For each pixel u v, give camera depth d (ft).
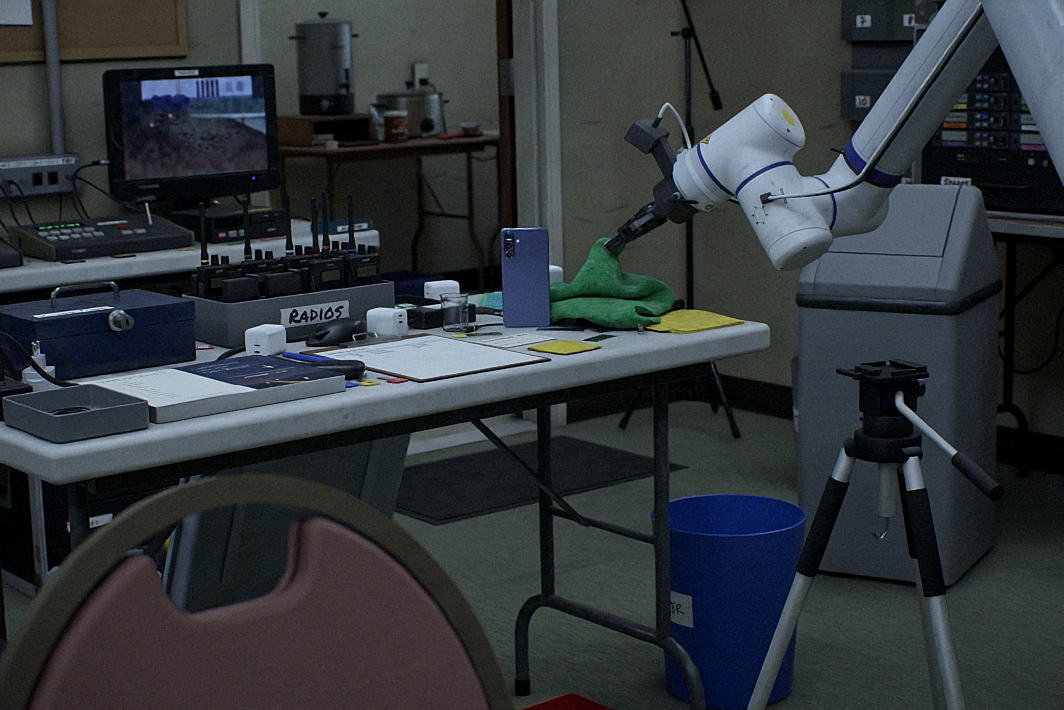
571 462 16.721
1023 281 15.940
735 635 10.612
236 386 7.828
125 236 13.172
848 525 13.042
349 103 24.016
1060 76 7.605
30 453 7.192
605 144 18.260
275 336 8.910
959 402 12.639
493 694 4.324
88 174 14.801
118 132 14.354
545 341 9.139
